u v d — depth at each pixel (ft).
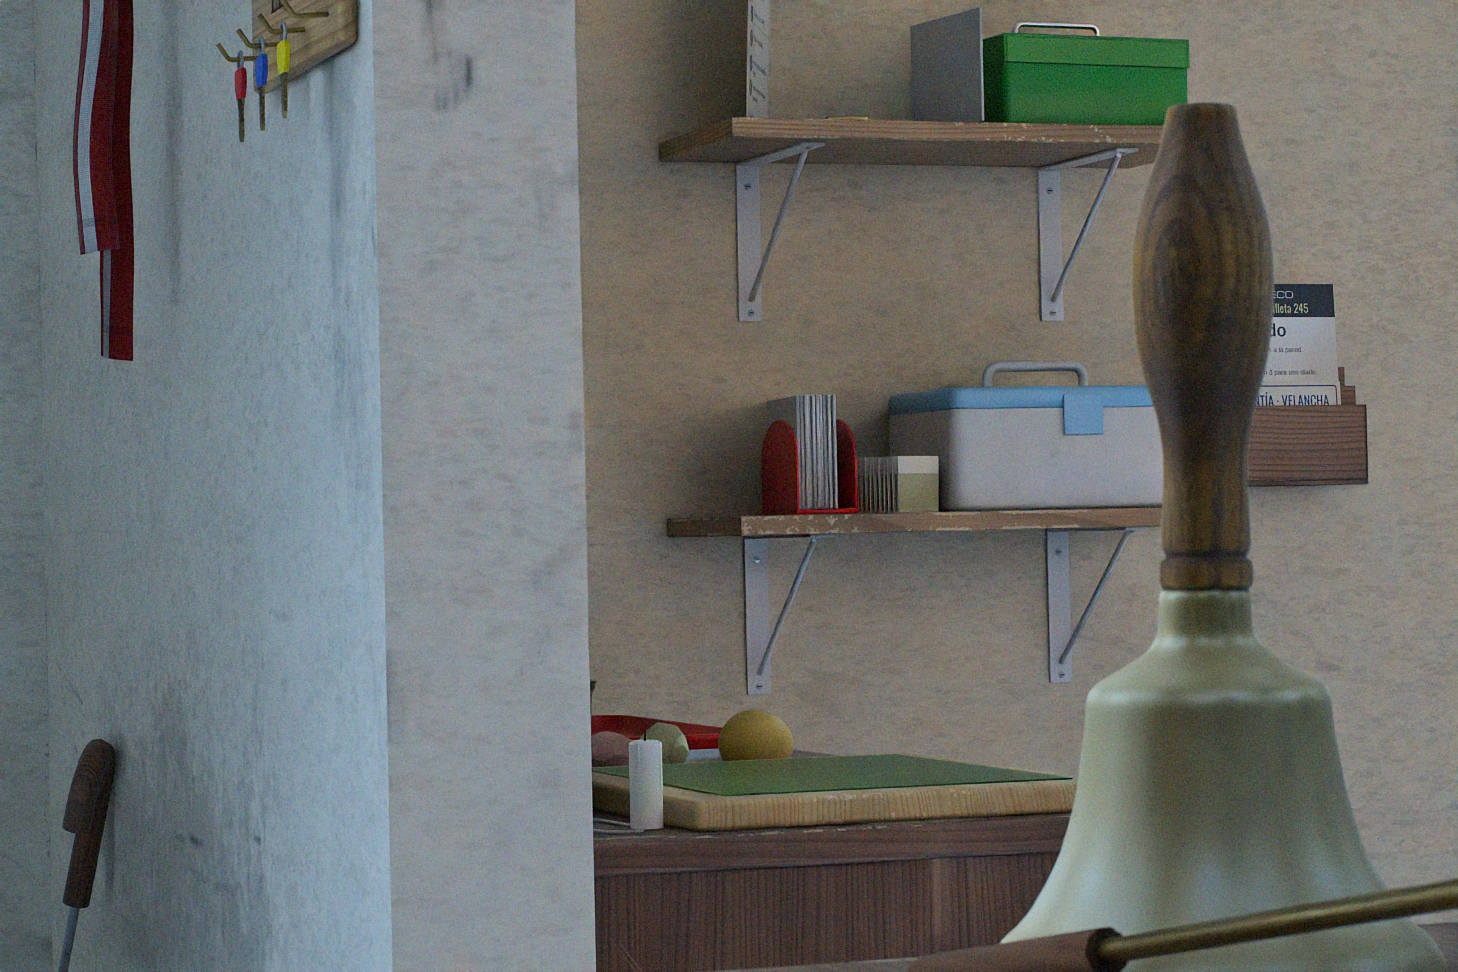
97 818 9.273
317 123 6.946
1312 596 11.772
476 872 6.542
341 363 6.787
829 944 7.133
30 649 10.338
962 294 11.368
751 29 10.705
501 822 6.561
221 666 7.929
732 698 11.071
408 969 6.494
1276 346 11.639
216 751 7.998
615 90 10.986
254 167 7.510
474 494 6.558
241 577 7.706
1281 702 2.038
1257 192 2.094
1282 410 11.499
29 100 10.374
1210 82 11.687
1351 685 11.814
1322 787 2.048
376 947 6.597
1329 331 11.710
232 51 7.706
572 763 6.610
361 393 6.638
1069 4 11.520
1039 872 7.294
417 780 6.508
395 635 6.501
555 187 6.624
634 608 10.969
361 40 6.593
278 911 7.403
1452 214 11.986
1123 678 2.077
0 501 10.319
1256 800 2.022
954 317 11.357
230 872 7.870
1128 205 11.575
